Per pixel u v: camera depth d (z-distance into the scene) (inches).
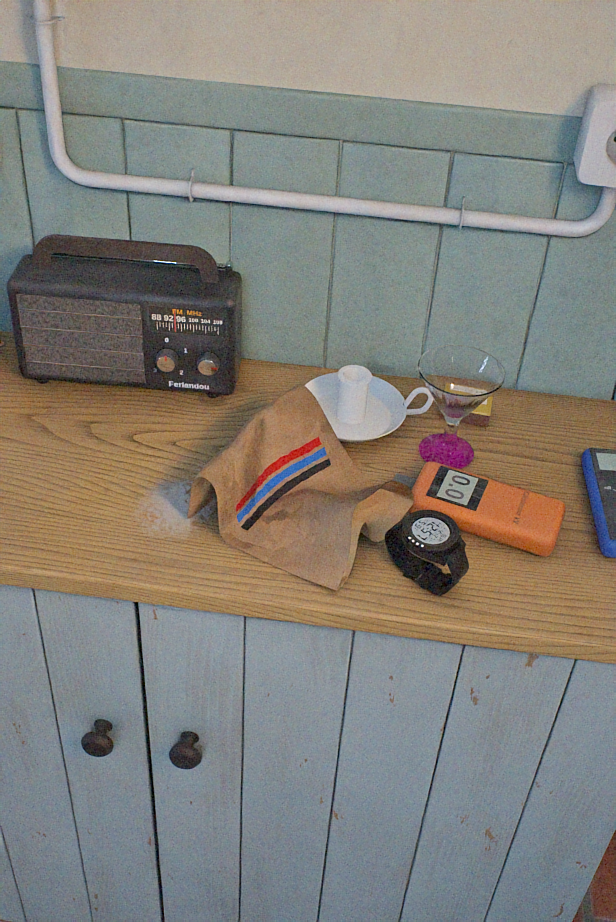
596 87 36.59
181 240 42.98
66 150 41.00
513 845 43.64
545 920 47.39
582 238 40.64
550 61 36.75
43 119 40.28
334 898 48.55
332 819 44.11
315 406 39.47
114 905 51.89
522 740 38.83
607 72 36.74
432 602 35.07
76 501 38.03
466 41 36.71
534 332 43.68
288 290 43.90
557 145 38.37
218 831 45.93
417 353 45.15
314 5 36.57
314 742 40.61
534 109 37.89
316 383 43.69
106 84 39.04
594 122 36.08
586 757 39.01
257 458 37.83
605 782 39.89
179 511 37.90
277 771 42.26
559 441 42.30
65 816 46.78
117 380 42.97
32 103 39.90
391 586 35.54
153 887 50.12
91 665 39.20
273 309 44.61
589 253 41.02
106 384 43.32
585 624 34.66
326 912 49.55
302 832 45.09
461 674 36.78
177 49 38.12
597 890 60.45
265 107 38.83
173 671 38.79
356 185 40.43
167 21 37.51
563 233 39.80
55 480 38.86
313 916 49.97
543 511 37.41
